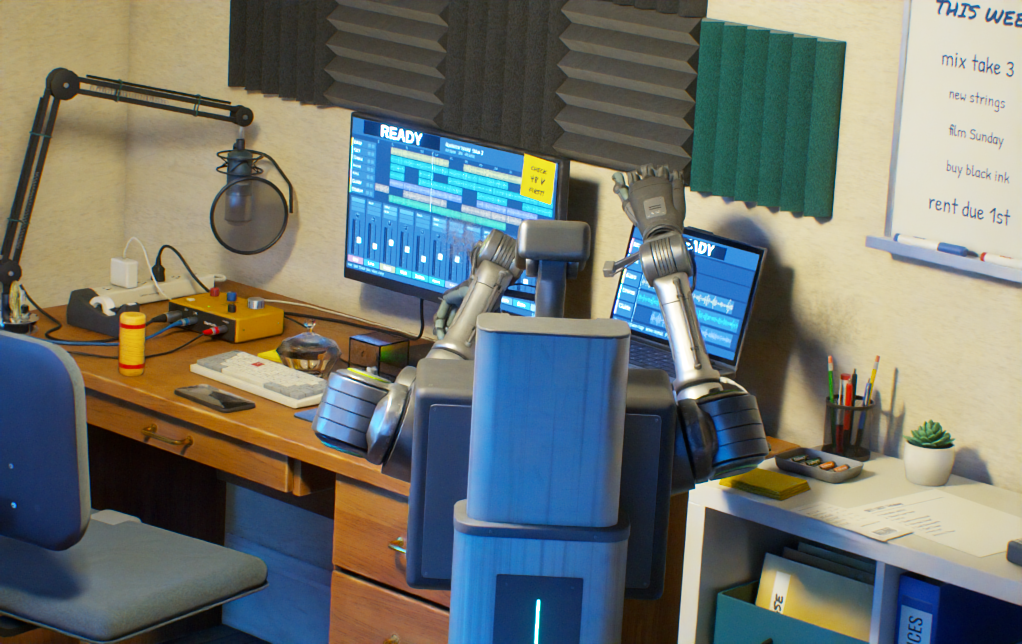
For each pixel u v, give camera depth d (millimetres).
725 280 5165
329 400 4242
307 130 5980
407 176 5580
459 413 4135
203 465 6194
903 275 5034
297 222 6038
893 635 4690
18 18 6091
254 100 6074
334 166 5941
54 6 6152
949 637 4654
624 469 4159
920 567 4582
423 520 4173
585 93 5410
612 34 5367
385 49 5750
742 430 4243
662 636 5061
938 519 4741
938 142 4934
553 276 4164
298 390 5275
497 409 4013
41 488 4925
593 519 4053
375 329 5819
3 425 4936
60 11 6166
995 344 4927
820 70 5042
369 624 5012
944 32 4895
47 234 6263
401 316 5871
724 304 5160
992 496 4884
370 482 4938
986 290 4924
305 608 6168
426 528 4175
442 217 5533
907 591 4647
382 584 5123
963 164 4906
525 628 4070
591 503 4048
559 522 4053
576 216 5520
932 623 4622
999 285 4906
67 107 6232
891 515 4747
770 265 5225
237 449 5179
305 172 6001
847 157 5079
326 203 5972
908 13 4934
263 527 6240
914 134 4964
